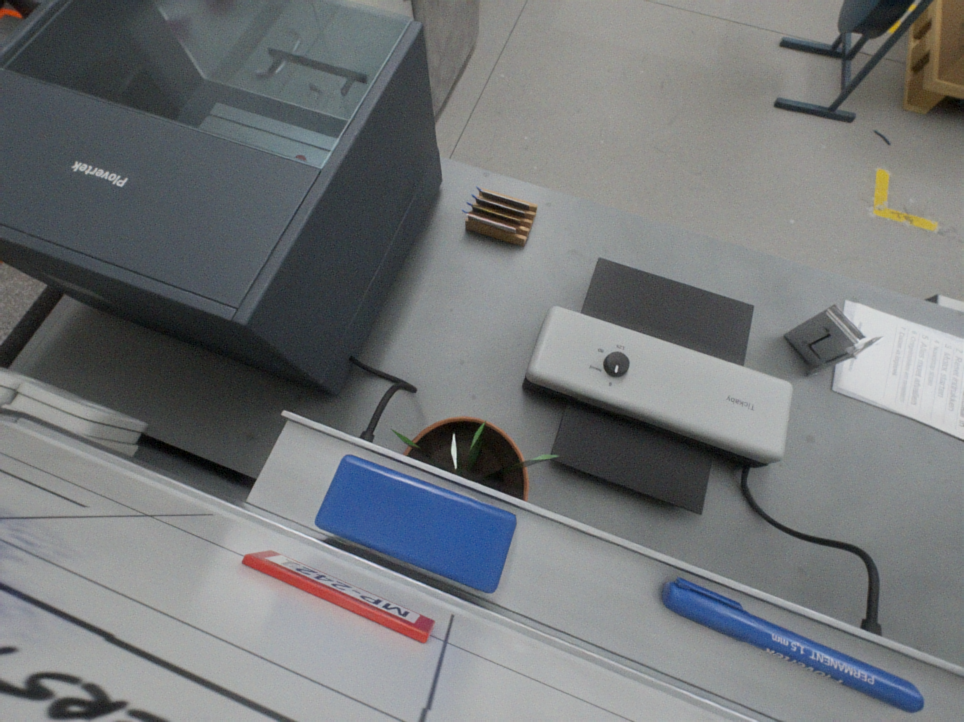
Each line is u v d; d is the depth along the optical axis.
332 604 0.171
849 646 0.258
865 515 0.584
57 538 0.135
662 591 0.265
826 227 1.798
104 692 0.079
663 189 1.856
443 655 0.162
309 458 0.292
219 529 0.215
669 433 0.589
